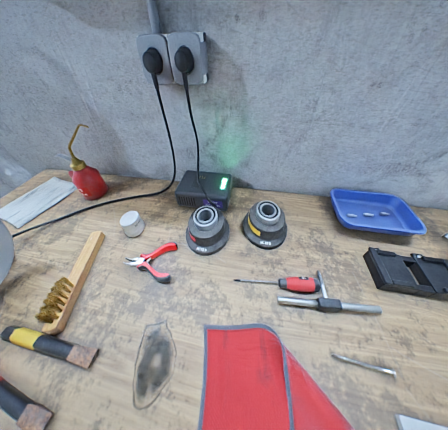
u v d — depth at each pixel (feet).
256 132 1.367
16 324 0.929
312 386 0.689
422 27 0.841
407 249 1.214
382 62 0.959
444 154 1.208
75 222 1.463
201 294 1.033
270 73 1.095
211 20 0.977
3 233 0.974
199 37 0.942
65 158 1.474
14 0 1.053
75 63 1.256
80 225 1.437
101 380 0.772
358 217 1.369
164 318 0.947
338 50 0.963
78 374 0.786
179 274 1.122
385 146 1.254
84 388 0.754
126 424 0.681
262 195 1.655
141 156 1.742
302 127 1.278
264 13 0.920
